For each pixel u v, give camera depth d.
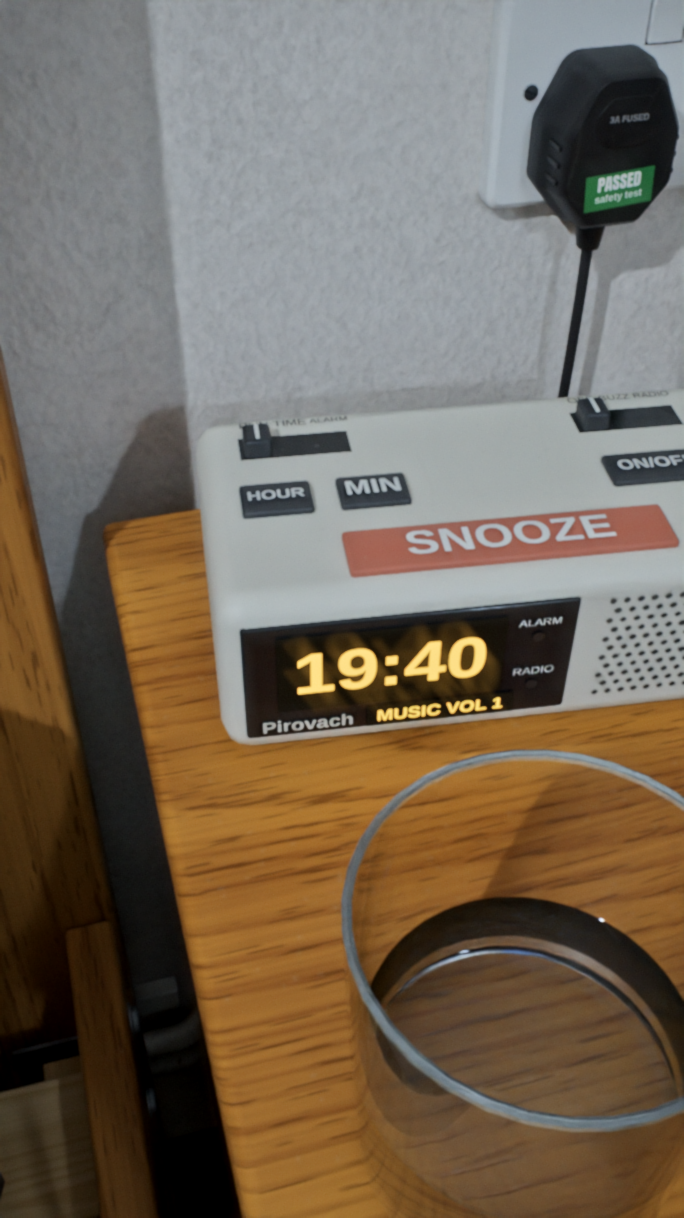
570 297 0.497
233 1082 0.302
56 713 0.468
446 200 0.454
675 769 0.378
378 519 0.364
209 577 0.355
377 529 0.357
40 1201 0.516
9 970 0.569
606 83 0.403
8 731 0.468
